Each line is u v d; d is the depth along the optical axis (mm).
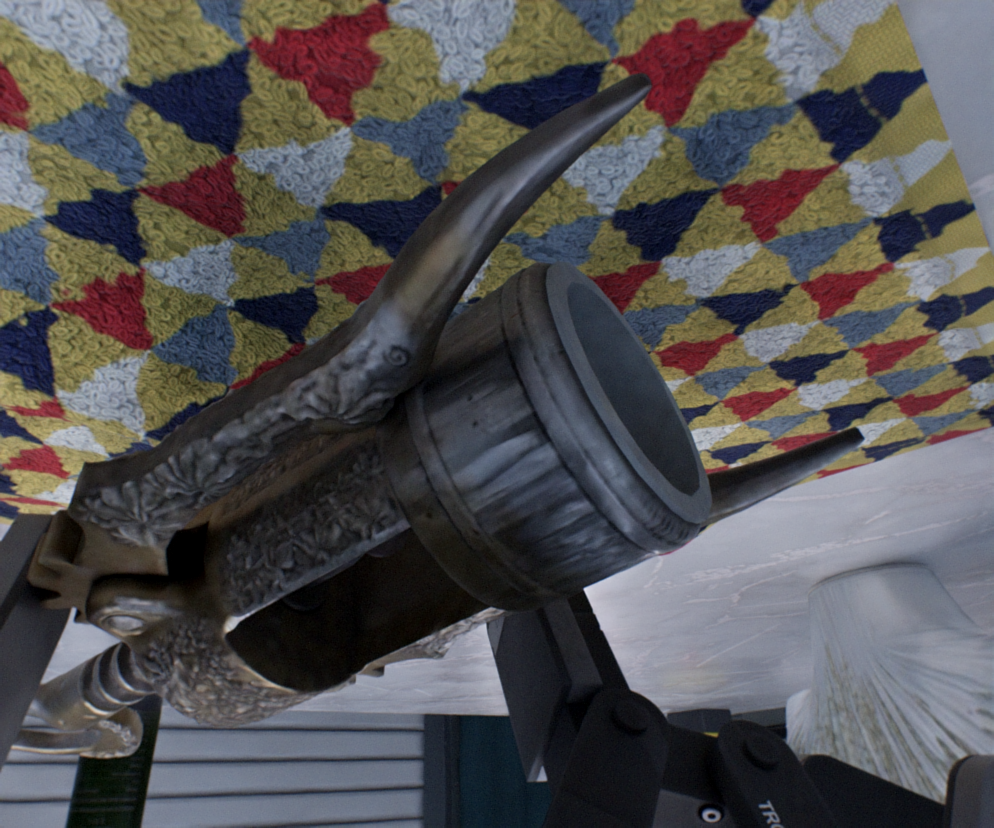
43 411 134
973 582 389
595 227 121
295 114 98
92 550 94
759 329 151
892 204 119
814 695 391
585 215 118
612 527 75
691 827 97
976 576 377
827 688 362
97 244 118
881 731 311
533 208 116
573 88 97
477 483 75
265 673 98
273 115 98
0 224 112
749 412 185
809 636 516
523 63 93
